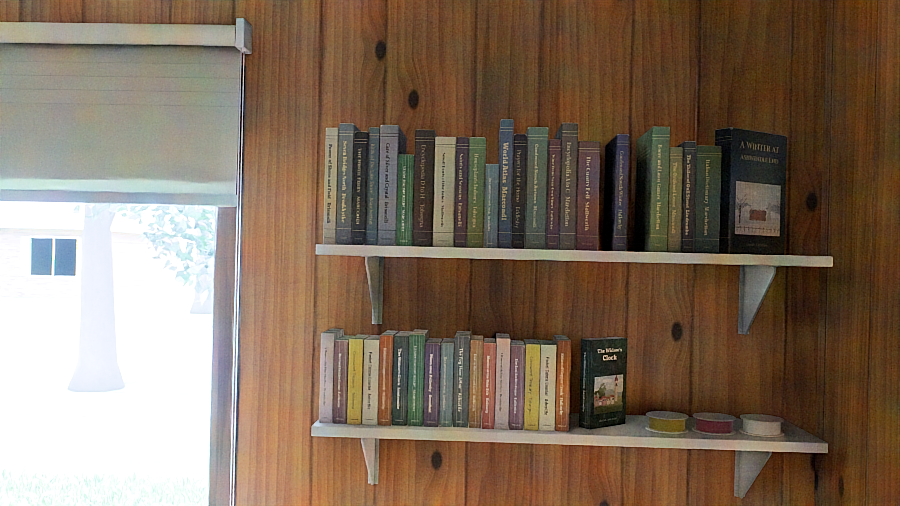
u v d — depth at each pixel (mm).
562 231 1546
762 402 1723
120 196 1723
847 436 1569
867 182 1512
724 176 1568
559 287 1741
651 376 1733
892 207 1416
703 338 1728
